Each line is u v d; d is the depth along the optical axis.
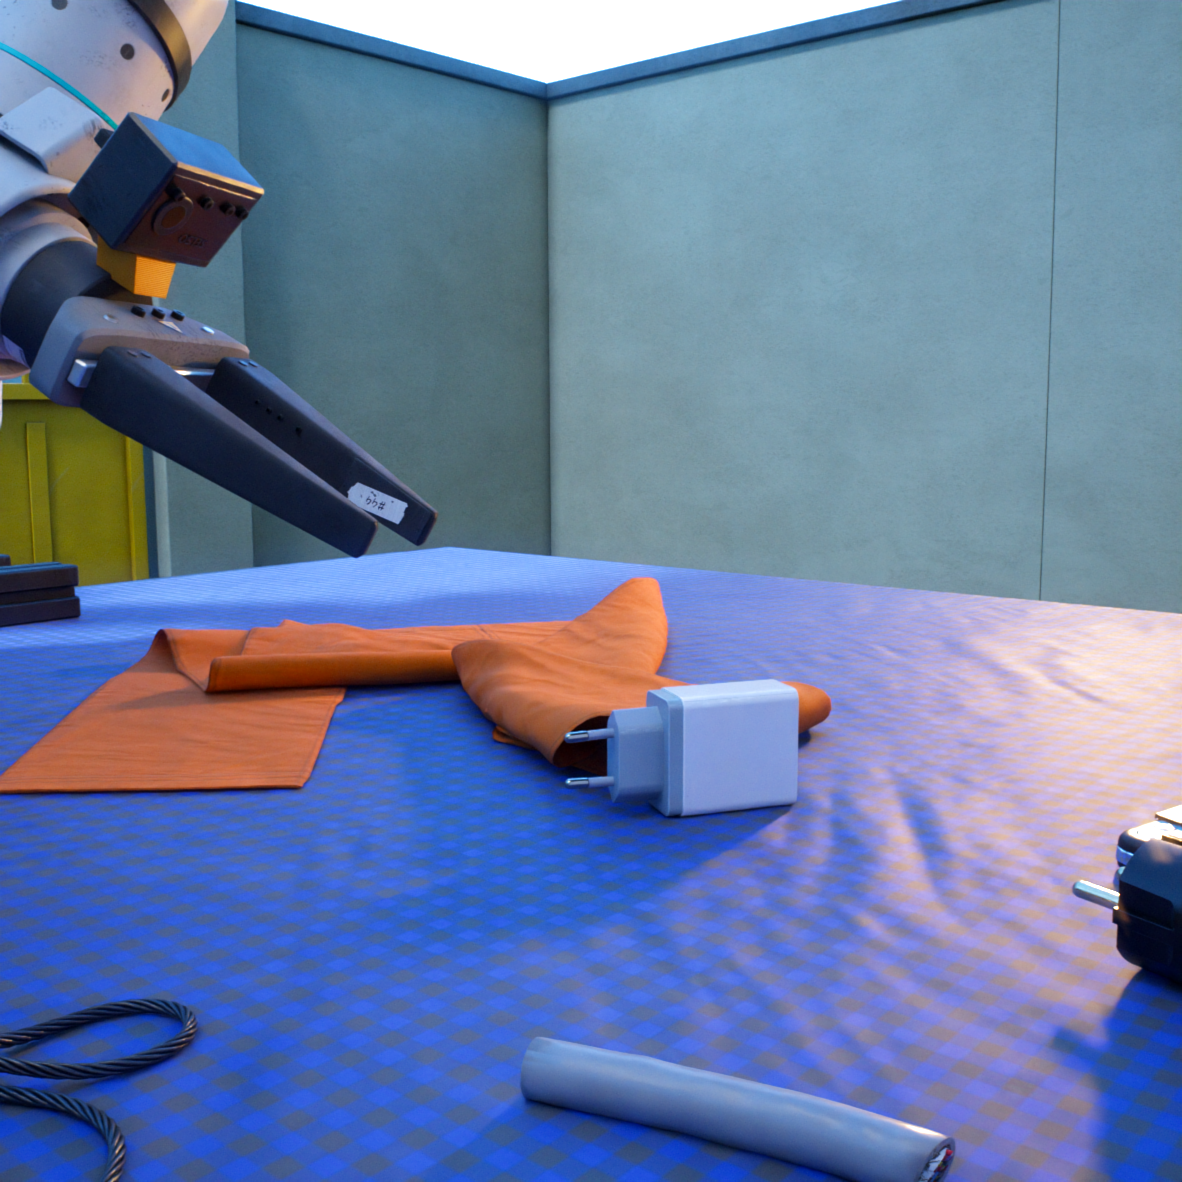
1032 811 0.487
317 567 1.293
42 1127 0.271
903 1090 0.286
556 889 0.410
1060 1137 0.266
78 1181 0.252
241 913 0.391
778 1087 0.265
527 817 0.485
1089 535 2.991
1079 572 3.016
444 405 3.757
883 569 3.361
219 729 0.613
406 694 0.700
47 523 2.884
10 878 0.420
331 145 3.379
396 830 0.470
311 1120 0.275
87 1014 0.318
